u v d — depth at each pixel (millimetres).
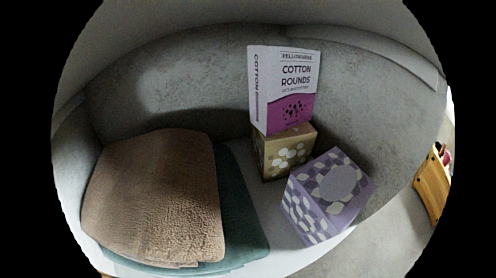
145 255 61
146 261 72
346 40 143
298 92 220
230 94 348
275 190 298
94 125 189
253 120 265
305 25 210
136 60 187
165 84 262
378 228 436
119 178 129
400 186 111
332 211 130
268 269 161
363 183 151
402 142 110
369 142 182
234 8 123
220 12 134
